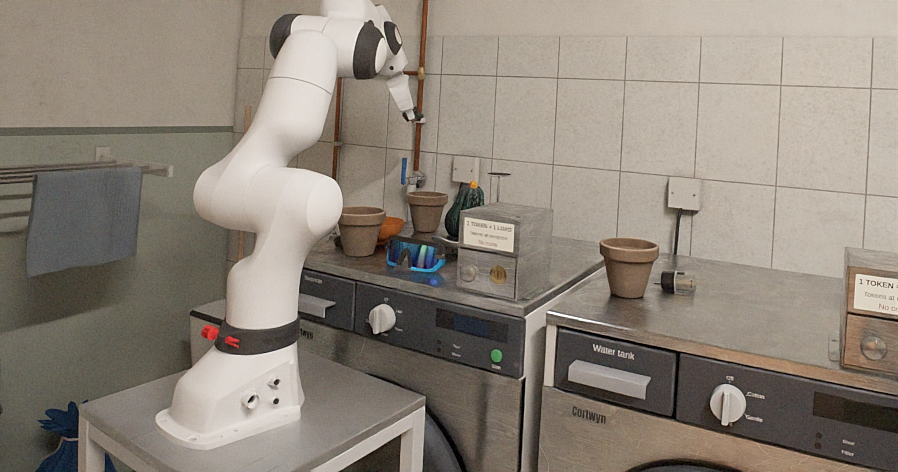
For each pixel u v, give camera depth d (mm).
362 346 1274
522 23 1875
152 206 2122
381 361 1252
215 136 2339
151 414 935
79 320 1910
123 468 2043
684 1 1662
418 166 1987
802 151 1513
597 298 1179
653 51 1687
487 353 1140
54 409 1751
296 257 972
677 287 1236
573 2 1804
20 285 1757
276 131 1001
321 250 1424
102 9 1944
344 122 2158
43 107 1801
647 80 1691
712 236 1600
